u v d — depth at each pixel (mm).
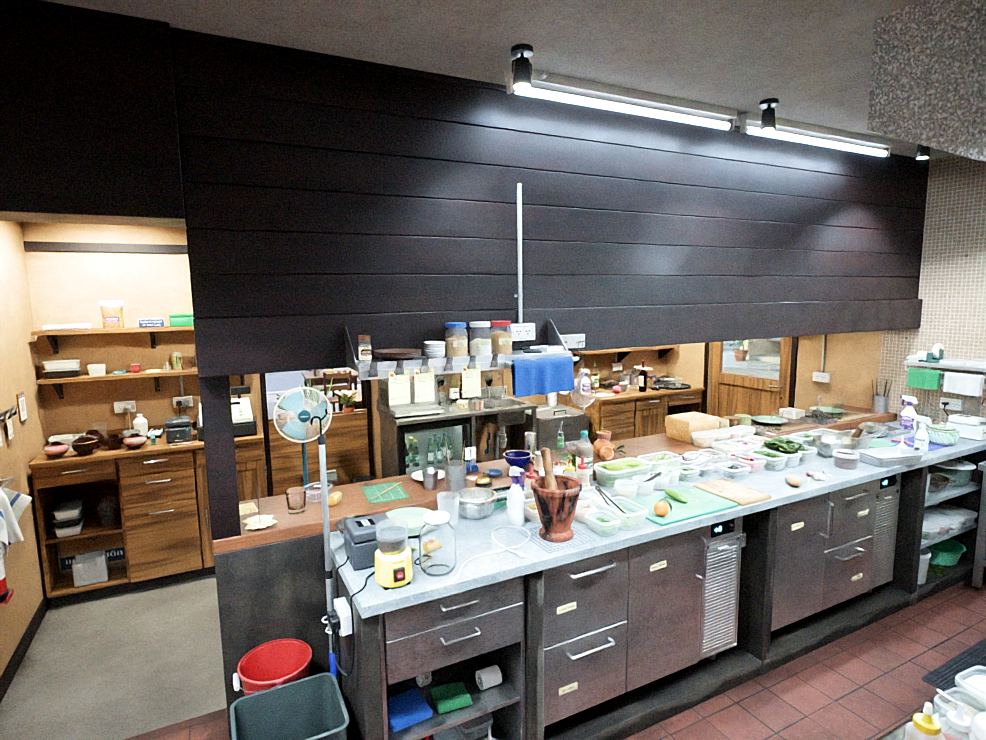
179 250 3894
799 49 2017
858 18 1792
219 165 1886
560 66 2140
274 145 1955
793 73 2239
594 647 2233
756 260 3111
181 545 3630
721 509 2425
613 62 2110
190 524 3641
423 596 1806
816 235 3319
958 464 3536
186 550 3647
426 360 2036
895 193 3630
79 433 3716
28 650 2983
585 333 2605
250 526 2161
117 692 2654
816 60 2115
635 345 2748
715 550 2516
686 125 2780
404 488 2610
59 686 2701
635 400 5248
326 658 2318
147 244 3805
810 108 2671
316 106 2003
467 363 2127
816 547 2836
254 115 1917
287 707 1933
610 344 2678
